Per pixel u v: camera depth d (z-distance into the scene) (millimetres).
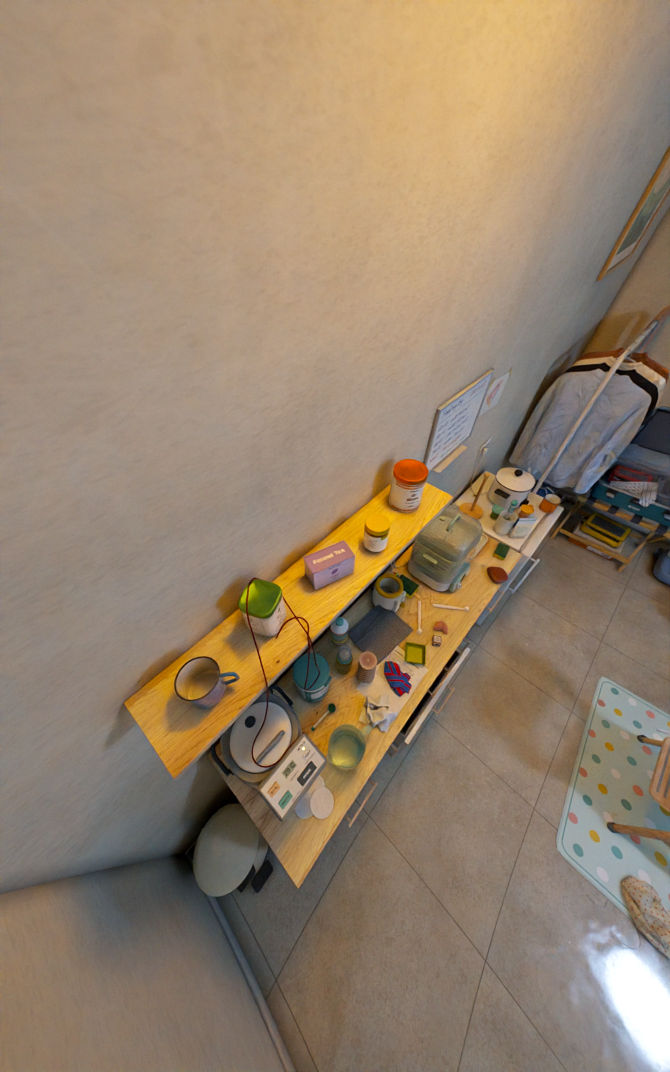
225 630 850
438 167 641
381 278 666
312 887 1639
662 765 1704
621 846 1772
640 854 1762
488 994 1499
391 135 542
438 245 745
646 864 1744
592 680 2249
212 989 1222
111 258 370
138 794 1018
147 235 382
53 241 339
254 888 1604
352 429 855
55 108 313
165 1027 966
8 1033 682
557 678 2248
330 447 824
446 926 1586
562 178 1005
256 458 659
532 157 847
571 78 814
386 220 608
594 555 2896
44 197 325
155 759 984
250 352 535
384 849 1717
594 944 1592
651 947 1605
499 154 752
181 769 672
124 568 568
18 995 722
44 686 580
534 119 784
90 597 551
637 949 1597
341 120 478
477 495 1895
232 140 401
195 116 372
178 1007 1041
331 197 514
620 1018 1502
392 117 531
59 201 332
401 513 1120
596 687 2221
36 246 333
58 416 401
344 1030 1441
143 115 347
